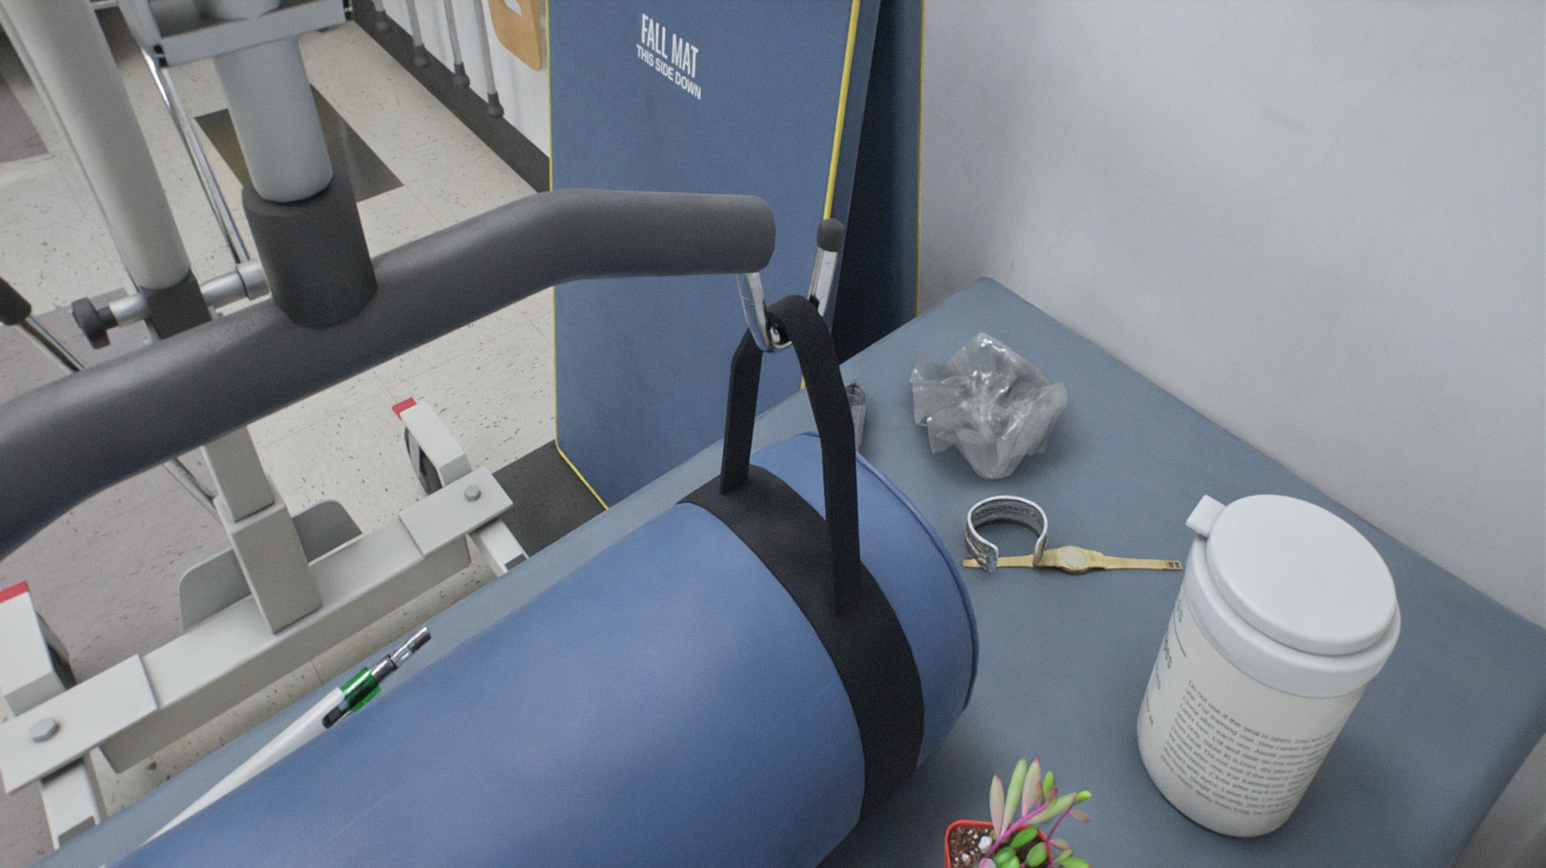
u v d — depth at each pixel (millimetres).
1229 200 979
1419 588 804
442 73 2582
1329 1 851
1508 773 707
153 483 1677
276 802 490
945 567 612
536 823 481
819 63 975
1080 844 653
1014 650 757
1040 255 1192
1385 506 964
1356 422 957
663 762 509
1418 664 754
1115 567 813
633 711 519
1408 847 657
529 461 1721
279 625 1286
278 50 290
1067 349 1013
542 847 476
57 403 299
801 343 503
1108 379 981
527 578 802
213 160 2414
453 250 359
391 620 1486
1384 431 939
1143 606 788
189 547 1582
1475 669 753
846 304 1272
